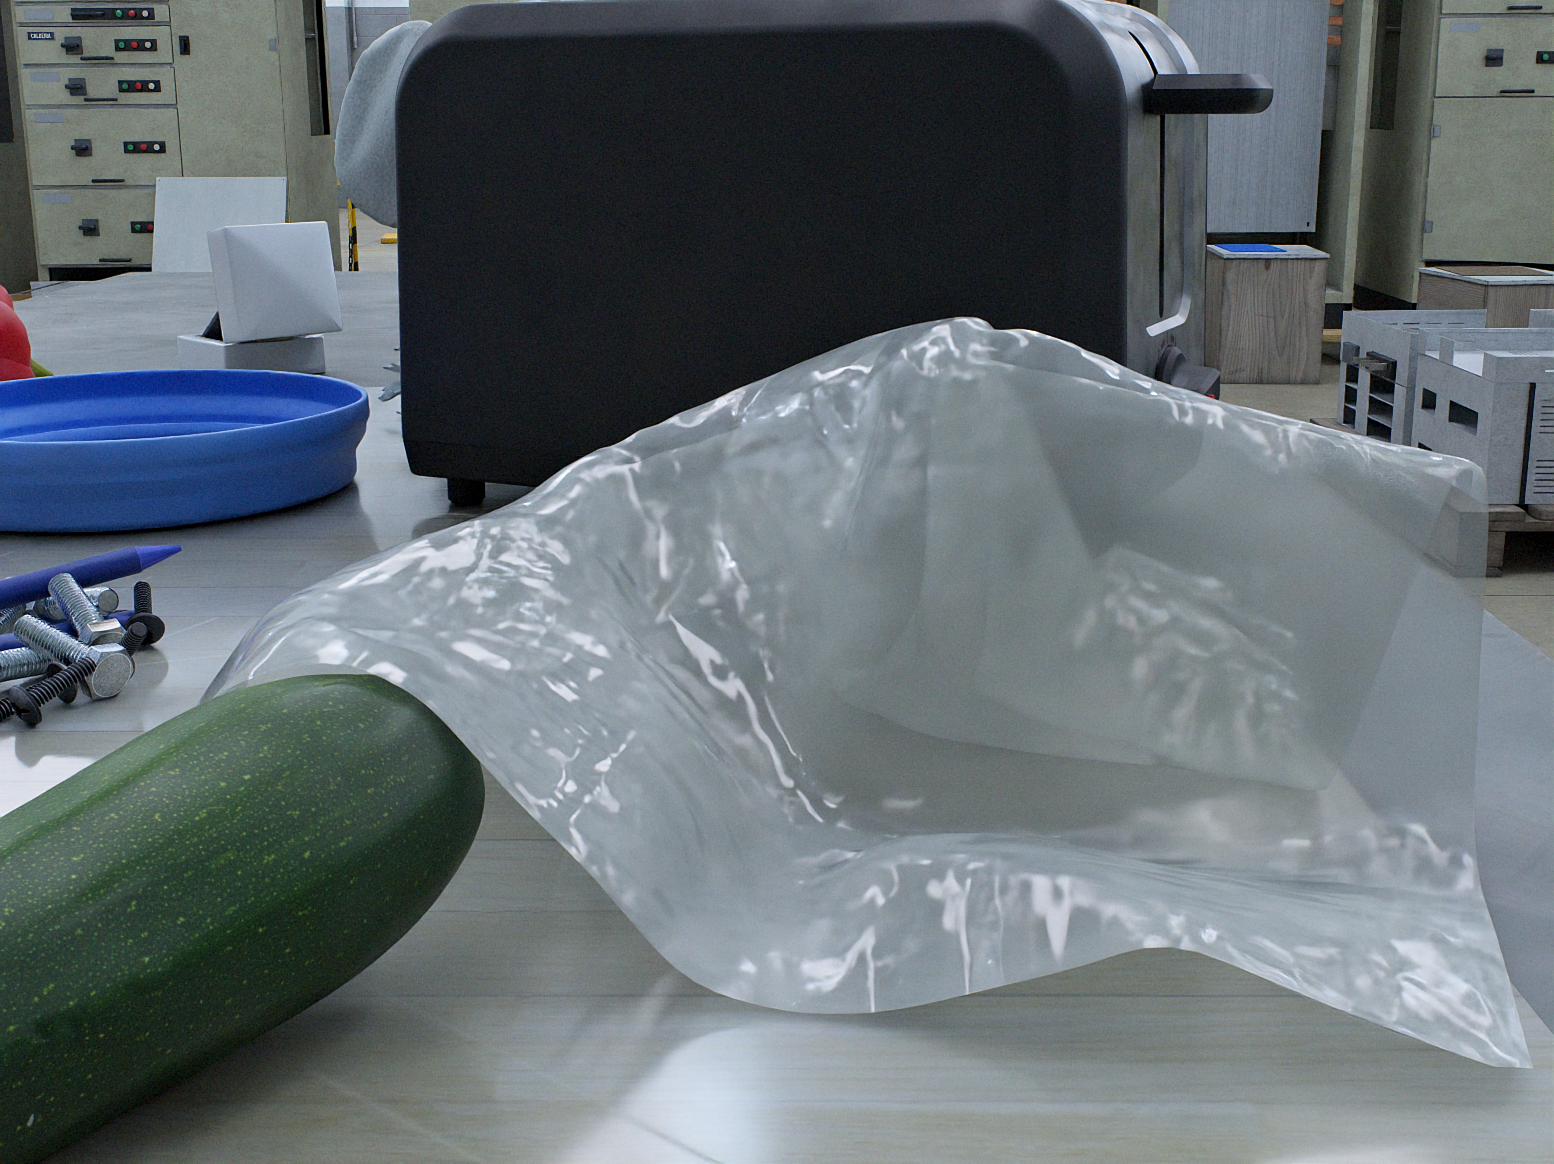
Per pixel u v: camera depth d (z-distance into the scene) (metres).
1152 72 0.609
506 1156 0.266
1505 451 3.993
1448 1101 0.279
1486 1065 0.289
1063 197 0.562
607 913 0.345
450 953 0.329
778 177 0.601
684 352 0.627
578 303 0.641
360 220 16.224
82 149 7.104
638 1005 0.310
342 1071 0.290
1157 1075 0.287
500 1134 0.272
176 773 0.276
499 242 0.651
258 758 0.282
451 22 0.652
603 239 0.633
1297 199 7.477
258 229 0.988
